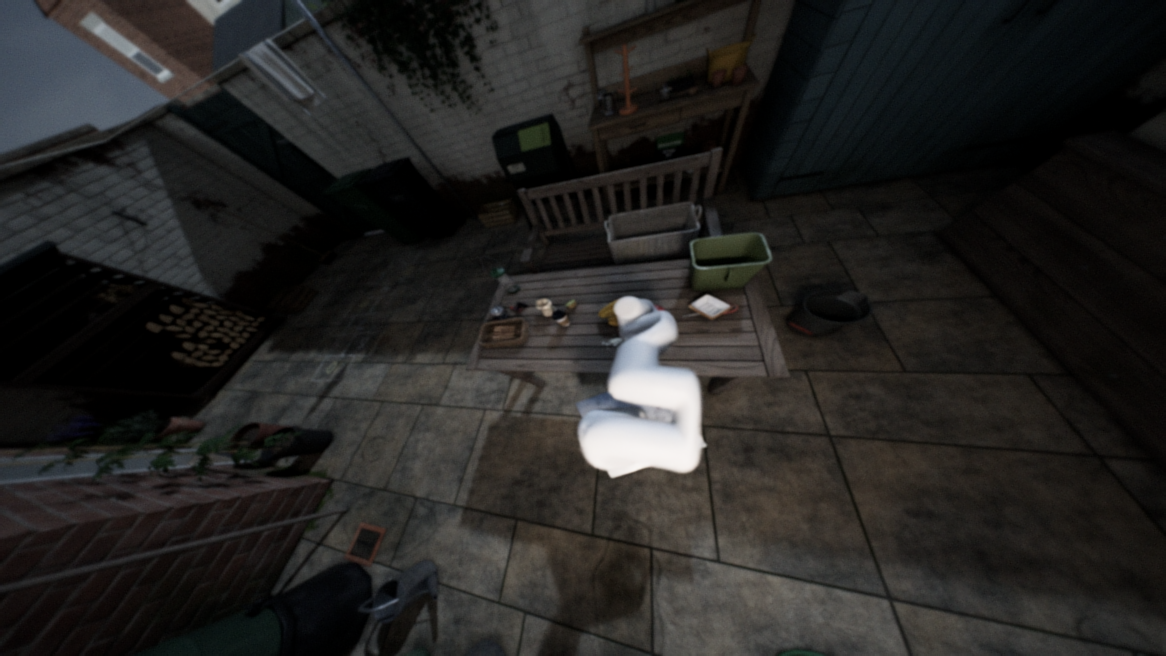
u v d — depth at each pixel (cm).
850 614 92.2
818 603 95.4
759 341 85.6
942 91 144.0
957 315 135.2
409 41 183.2
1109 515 89.7
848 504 107.4
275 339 302.6
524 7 166.8
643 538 118.4
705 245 95.6
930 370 125.2
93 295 231.3
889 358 132.5
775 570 102.6
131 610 108.4
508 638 111.7
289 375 256.7
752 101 204.7
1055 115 150.2
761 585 101.4
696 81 187.0
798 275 172.0
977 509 97.9
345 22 179.9
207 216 294.1
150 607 112.4
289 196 339.8
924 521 99.7
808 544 104.1
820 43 132.8
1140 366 95.8
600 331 104.3
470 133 245.0
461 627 117.7
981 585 88.6
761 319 89.5
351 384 226.1
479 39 182.7
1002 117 153.0
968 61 132.1
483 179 292.0
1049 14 116.2
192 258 284.1
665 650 98.6
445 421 180.4
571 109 219.7
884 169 187.1
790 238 190.6
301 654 106.1
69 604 96.8
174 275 273.2
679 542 114.4
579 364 98.3
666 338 48.8
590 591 113.1
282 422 222.2
